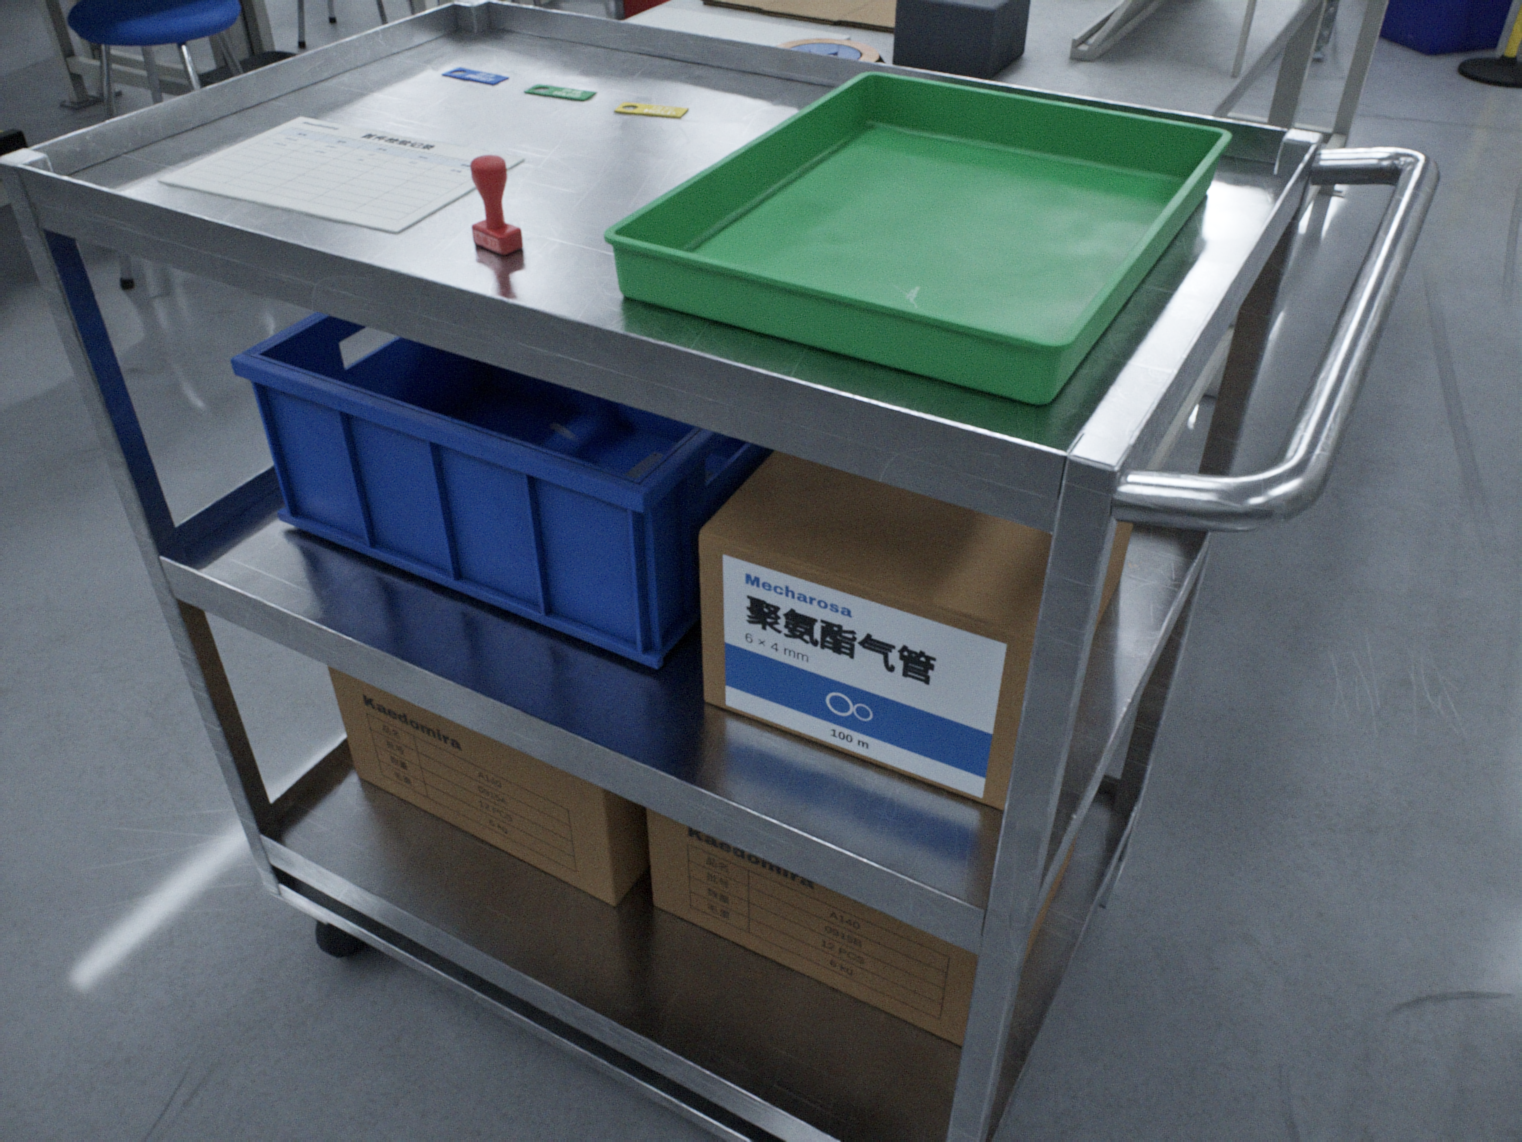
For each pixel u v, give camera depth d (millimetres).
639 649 974
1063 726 662
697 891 1183
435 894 1245
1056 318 732
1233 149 942
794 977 1172
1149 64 1393
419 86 1071
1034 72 1369
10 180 867
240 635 1855
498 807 1245
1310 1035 1348
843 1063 1104
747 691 926
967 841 852
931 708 848
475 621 1031
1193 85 1335
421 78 1089
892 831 858
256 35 3327
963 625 796
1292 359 2523
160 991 1387
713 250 805
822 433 638
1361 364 633
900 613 814
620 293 760
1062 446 627
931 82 954
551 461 908
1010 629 782
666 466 903
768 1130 1074
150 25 2432
